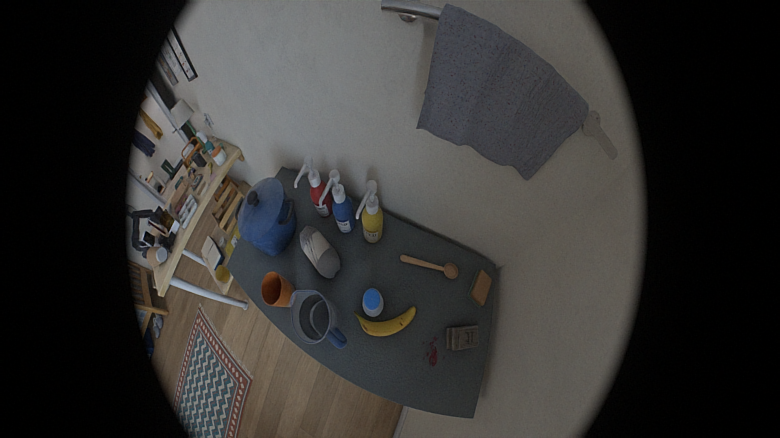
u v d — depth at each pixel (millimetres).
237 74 310
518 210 314
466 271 468
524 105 126
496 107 150
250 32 204
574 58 79
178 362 536
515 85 118
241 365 804
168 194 1400
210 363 695
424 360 354
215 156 591
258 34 210
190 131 1108
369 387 316
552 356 178
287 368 904
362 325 372
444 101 177
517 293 378
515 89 121
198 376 584
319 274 434
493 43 103
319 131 408
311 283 420
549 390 147
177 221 434
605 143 76
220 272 777
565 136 112
